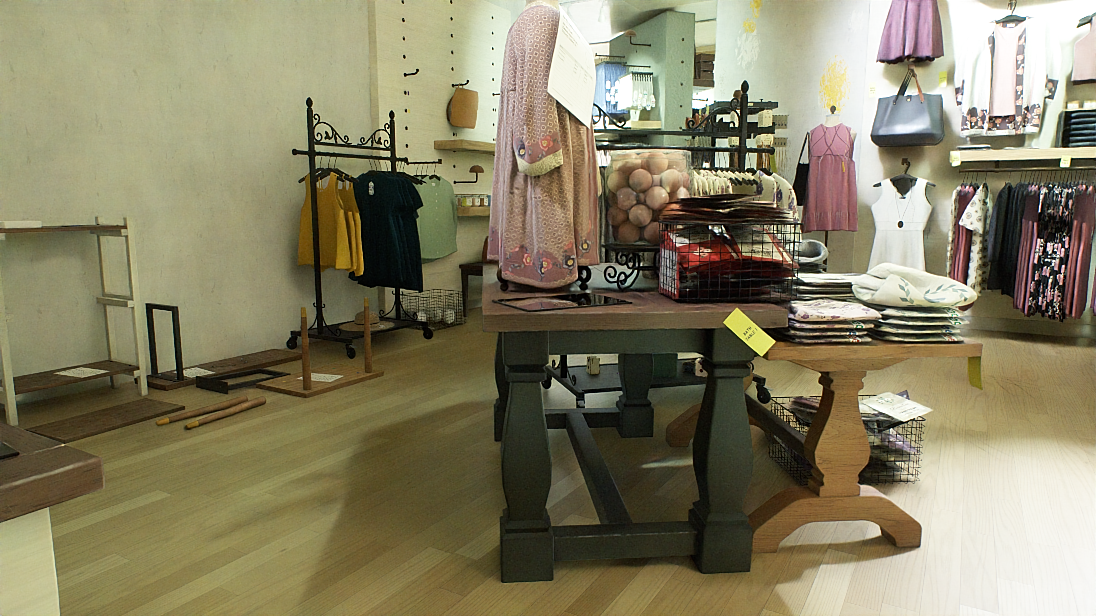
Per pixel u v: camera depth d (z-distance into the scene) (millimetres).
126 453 2809
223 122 4307
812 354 1794
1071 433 3049
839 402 1964
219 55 4251
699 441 1921
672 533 1912
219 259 4355
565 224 1997
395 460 2732
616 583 1852
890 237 5488
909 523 2032
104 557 1988
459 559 1976
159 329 4064
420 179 5456
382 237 4927
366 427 3132
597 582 1857
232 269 4438
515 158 2024
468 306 6584
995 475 2581
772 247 1836
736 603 1759
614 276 2282
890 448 2465
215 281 4344
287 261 4792
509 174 2030
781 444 2670
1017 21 4963
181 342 4185
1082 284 4857
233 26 4315
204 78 4180
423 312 5641
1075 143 4799
